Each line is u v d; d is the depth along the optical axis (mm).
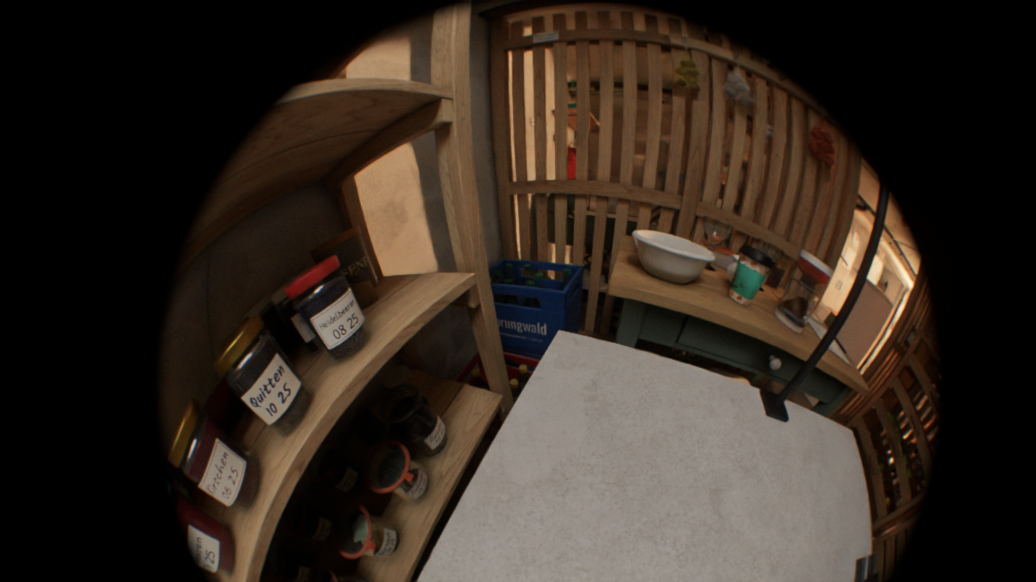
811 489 179
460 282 322
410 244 551
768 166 320
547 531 204
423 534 363
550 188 689
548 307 769
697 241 667
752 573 136
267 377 101
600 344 395
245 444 114
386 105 76
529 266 903
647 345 1104
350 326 191
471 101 347
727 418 284
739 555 157
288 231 188
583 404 310
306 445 136
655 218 975
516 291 759
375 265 426
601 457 258
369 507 383
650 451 260
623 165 554
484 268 367
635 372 349
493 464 253
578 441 273
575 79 736
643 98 769
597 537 198
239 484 61
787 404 293
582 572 174
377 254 456
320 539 267
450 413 566
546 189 696
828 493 161
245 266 120
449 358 942
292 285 115
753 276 326
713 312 356
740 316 348
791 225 430
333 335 175
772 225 497
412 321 253
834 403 337
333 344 181
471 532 200
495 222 835
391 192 395
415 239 559
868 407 442
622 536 196
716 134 308
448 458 482
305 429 142
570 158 1253
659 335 495
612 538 196
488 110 432
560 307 753
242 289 133
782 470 214
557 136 523
